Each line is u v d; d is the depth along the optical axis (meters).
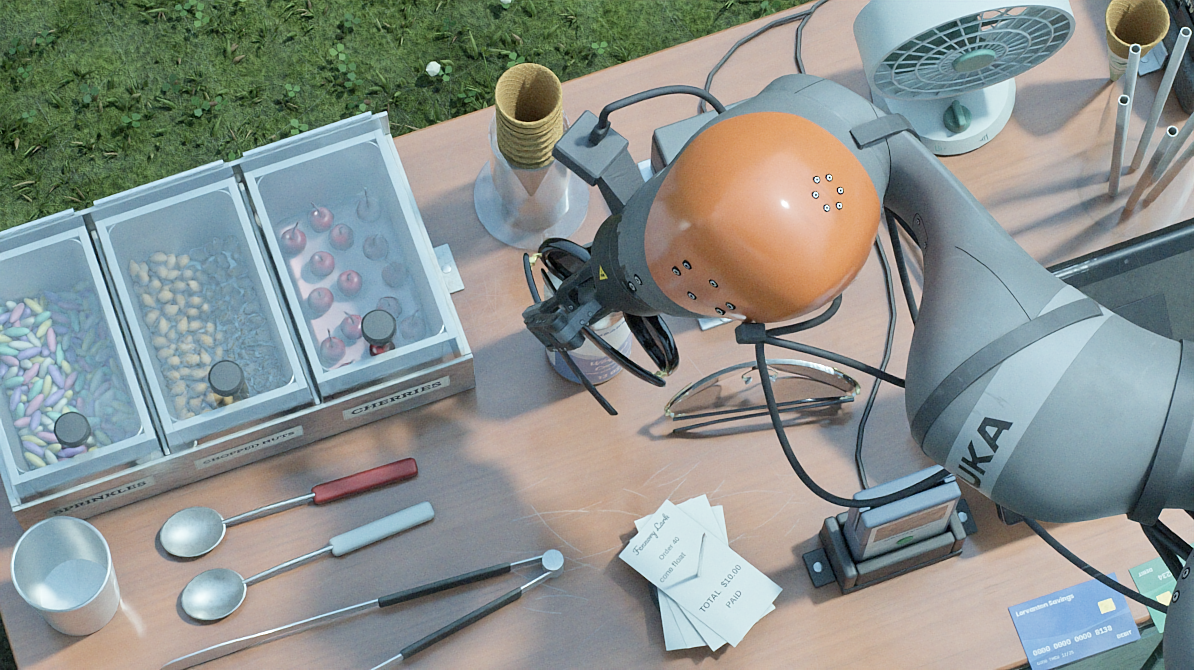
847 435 2.559
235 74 3.473
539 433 2.558
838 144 2.050
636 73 2.653
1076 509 2.006
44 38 3.485
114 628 2.507
